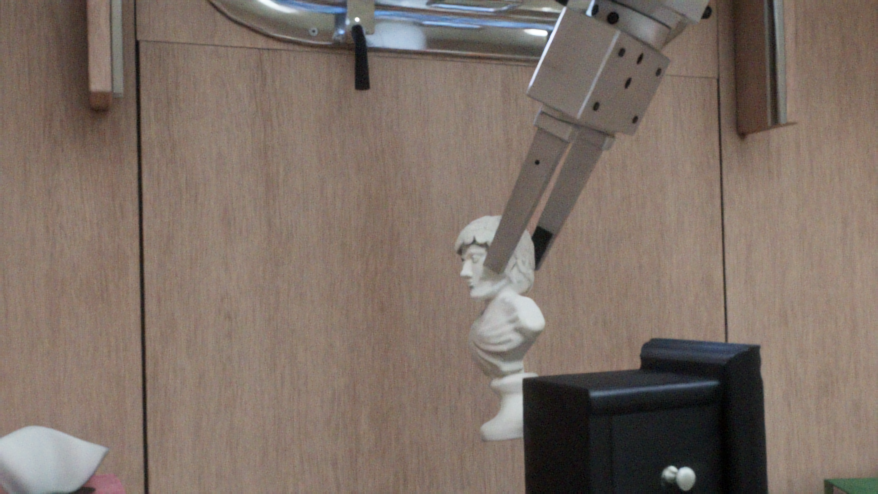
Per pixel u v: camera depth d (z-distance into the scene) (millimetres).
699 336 990
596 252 944
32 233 745
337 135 843
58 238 752
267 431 812
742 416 535
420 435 866
